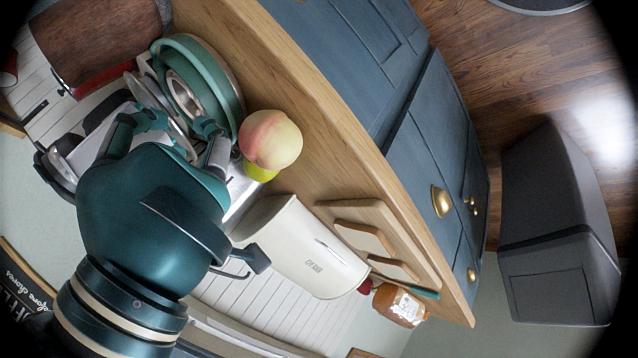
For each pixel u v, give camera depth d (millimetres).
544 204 451
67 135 232
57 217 353
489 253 1308
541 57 438
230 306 631
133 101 299
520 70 529
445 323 1179
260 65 204
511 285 478
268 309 710
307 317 802
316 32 248
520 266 454
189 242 78
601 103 343
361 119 275
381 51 343
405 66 396
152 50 201
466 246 524
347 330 934
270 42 176
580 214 304
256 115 216
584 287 240
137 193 68
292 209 461
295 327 762
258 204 631
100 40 136
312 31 244
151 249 63
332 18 274
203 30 202
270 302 720
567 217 343
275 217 441
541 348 583
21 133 268
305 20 239
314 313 825
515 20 422
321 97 205
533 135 626
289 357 550
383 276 584
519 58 503
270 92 232
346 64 274
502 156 810
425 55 560
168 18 198
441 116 506
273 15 210
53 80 341
